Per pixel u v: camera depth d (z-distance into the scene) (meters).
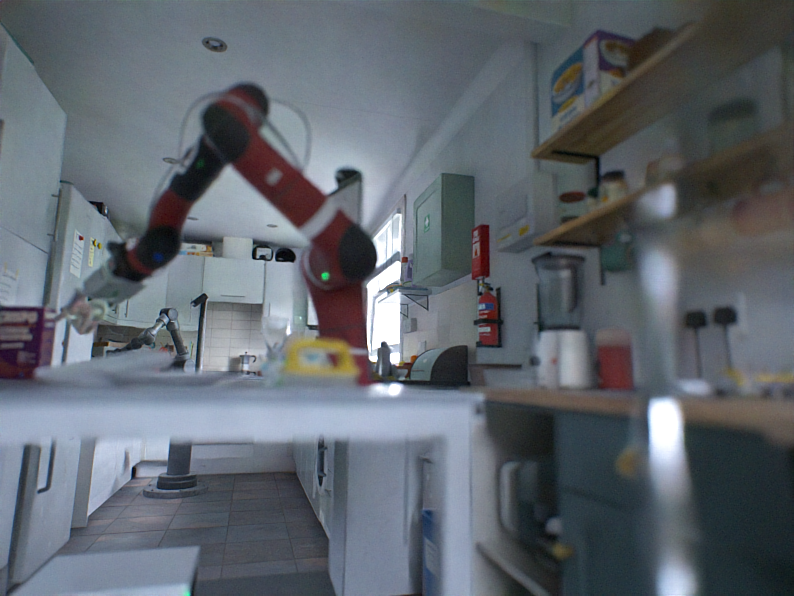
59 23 2.242
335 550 1.883
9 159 1.978
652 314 0.379
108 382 1.108
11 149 1.989
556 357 1.489
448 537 0.783
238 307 5.776
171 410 0.715
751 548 0.669
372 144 3.321
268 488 4.373
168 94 2.778
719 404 0.708
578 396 1.004
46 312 1.579
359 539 2.269
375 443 2.346
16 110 2.014
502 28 1.931
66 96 2.826
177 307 5.309
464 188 2.673
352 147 3.370
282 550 2.838
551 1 1.909
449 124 3.015
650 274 0.383
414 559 2.319
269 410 0.746
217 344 5.662
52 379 1.068
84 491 3.264
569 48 1.922
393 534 2.310
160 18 2.191
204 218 4.966
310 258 1.328
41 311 1.572
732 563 0.694
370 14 2.138
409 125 3.064
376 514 2.303
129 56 2.457
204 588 1.738
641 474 0.824
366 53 2.393
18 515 2.254
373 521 2.295
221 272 5.472
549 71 2.047
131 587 1.264
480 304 2.310
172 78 2.628
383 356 3.011
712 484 0.728
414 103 2.818
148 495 4.005
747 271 1.179
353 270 1.244
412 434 0.792
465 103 2.787
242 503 3.856
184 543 2.940
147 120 3.068
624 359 1.363
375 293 4.913
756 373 1.145
